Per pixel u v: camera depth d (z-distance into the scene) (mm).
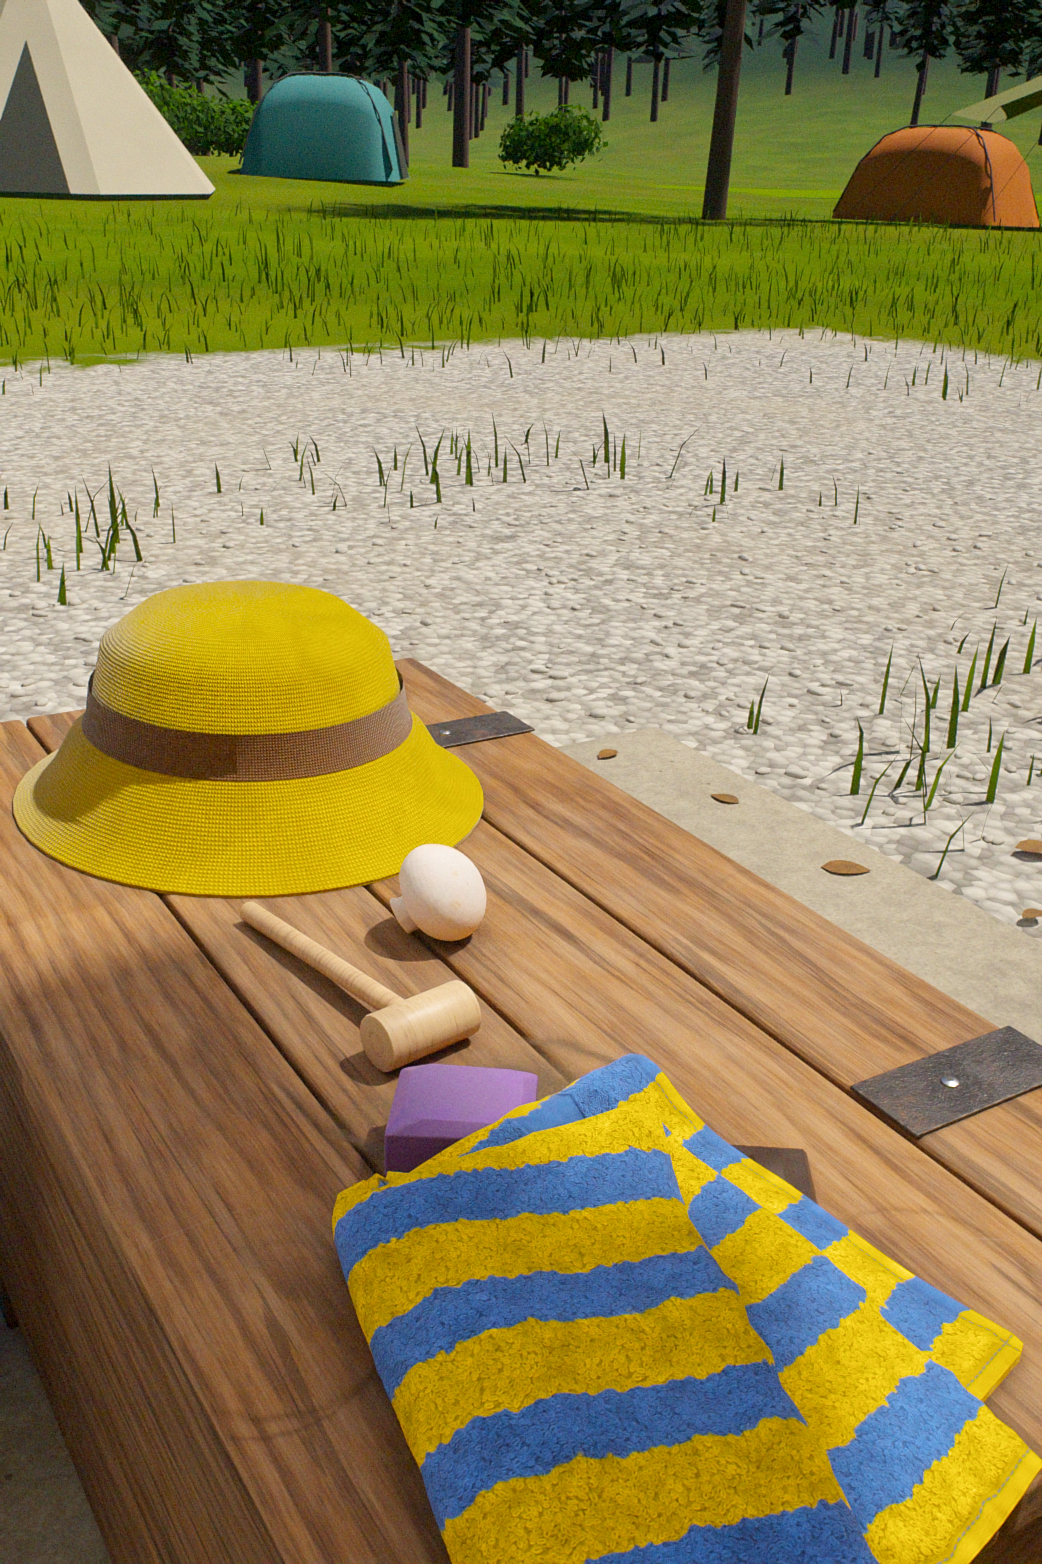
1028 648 2468
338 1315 498
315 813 792
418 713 1026
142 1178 560
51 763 880
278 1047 652
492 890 786
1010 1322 506
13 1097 823
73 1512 907
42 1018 659
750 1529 391
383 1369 456
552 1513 394
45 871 790
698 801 1930
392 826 815
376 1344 462
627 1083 567
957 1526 415
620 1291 463
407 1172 553
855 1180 573
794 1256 493
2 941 720
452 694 1064
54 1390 894
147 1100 606
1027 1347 495
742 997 695
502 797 899
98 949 716
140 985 687
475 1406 424
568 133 43997
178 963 707
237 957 713
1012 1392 477
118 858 786
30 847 815
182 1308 499
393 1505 430
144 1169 565
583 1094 553
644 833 858
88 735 836
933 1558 405
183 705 786
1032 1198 567
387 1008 630
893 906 1677
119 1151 575
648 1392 429
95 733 828
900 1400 446
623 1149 517
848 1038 665
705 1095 622
